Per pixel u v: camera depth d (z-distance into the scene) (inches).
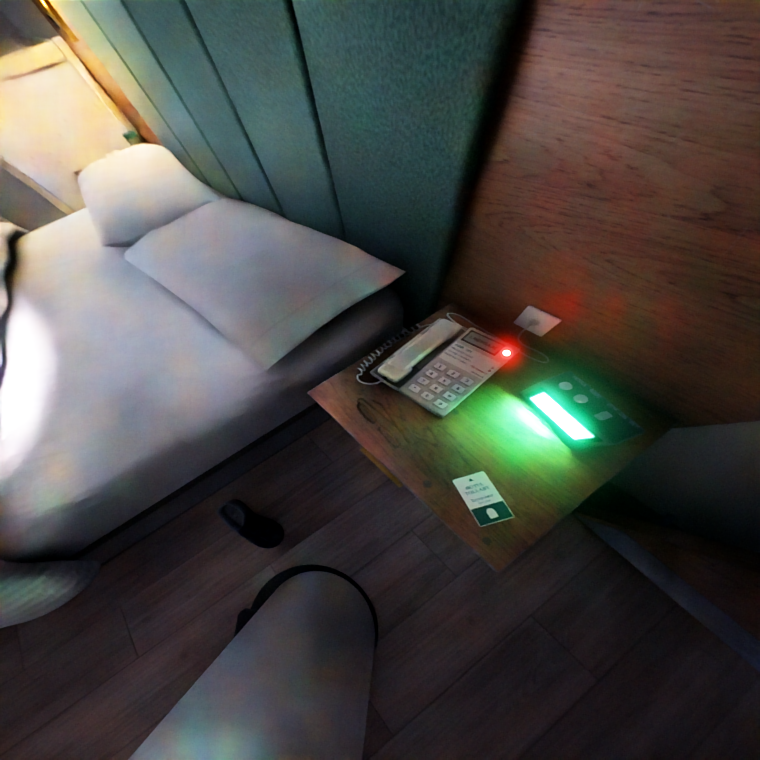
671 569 21.80
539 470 15.12
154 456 19.24
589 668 24.96
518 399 17.19
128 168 32.69
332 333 21.78
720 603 19.77
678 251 9.68
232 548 34.18
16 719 29.33
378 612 29.09
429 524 32.26
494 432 16.45
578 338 15.83
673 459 19.72
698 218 8.70
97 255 32.77
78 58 39.89
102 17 23.32
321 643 20.23
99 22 24.41
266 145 21.04
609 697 23.98
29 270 33.54
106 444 19.94
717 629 23.20
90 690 29.57
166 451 19.42
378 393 18.84
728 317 10.15
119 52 26.34
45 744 28.02
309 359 21.12
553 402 15.04
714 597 19.81
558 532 30.07
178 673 29.15
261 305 18.13
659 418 15.47
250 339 18.08
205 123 25.36
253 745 12.81
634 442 15.08
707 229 8.75
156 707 28.11
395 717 25.31
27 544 18.18
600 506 30.62
